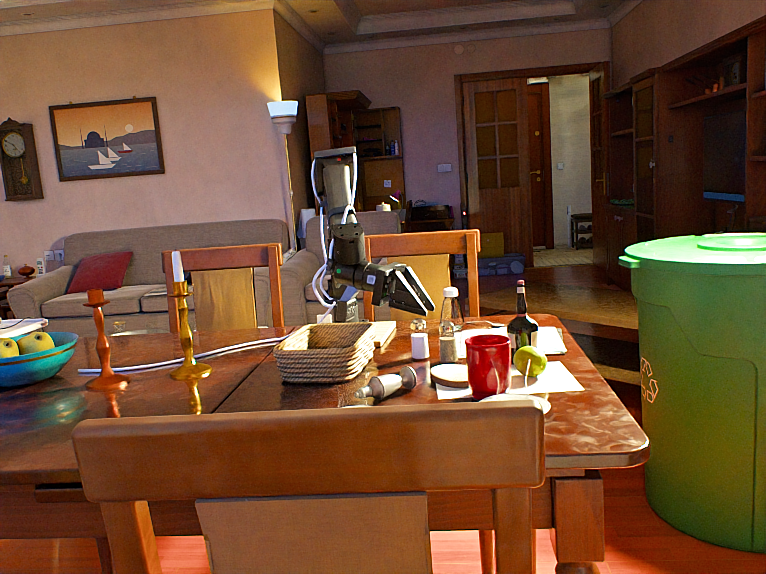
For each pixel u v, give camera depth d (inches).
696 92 173.62
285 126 206.31
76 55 216.30
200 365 57.17
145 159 219.41
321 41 278.25
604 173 263.60
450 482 21.89
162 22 212.00
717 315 72.06
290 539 23.11
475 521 39.84
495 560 23.10
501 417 21.13
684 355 76.28
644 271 79.39
